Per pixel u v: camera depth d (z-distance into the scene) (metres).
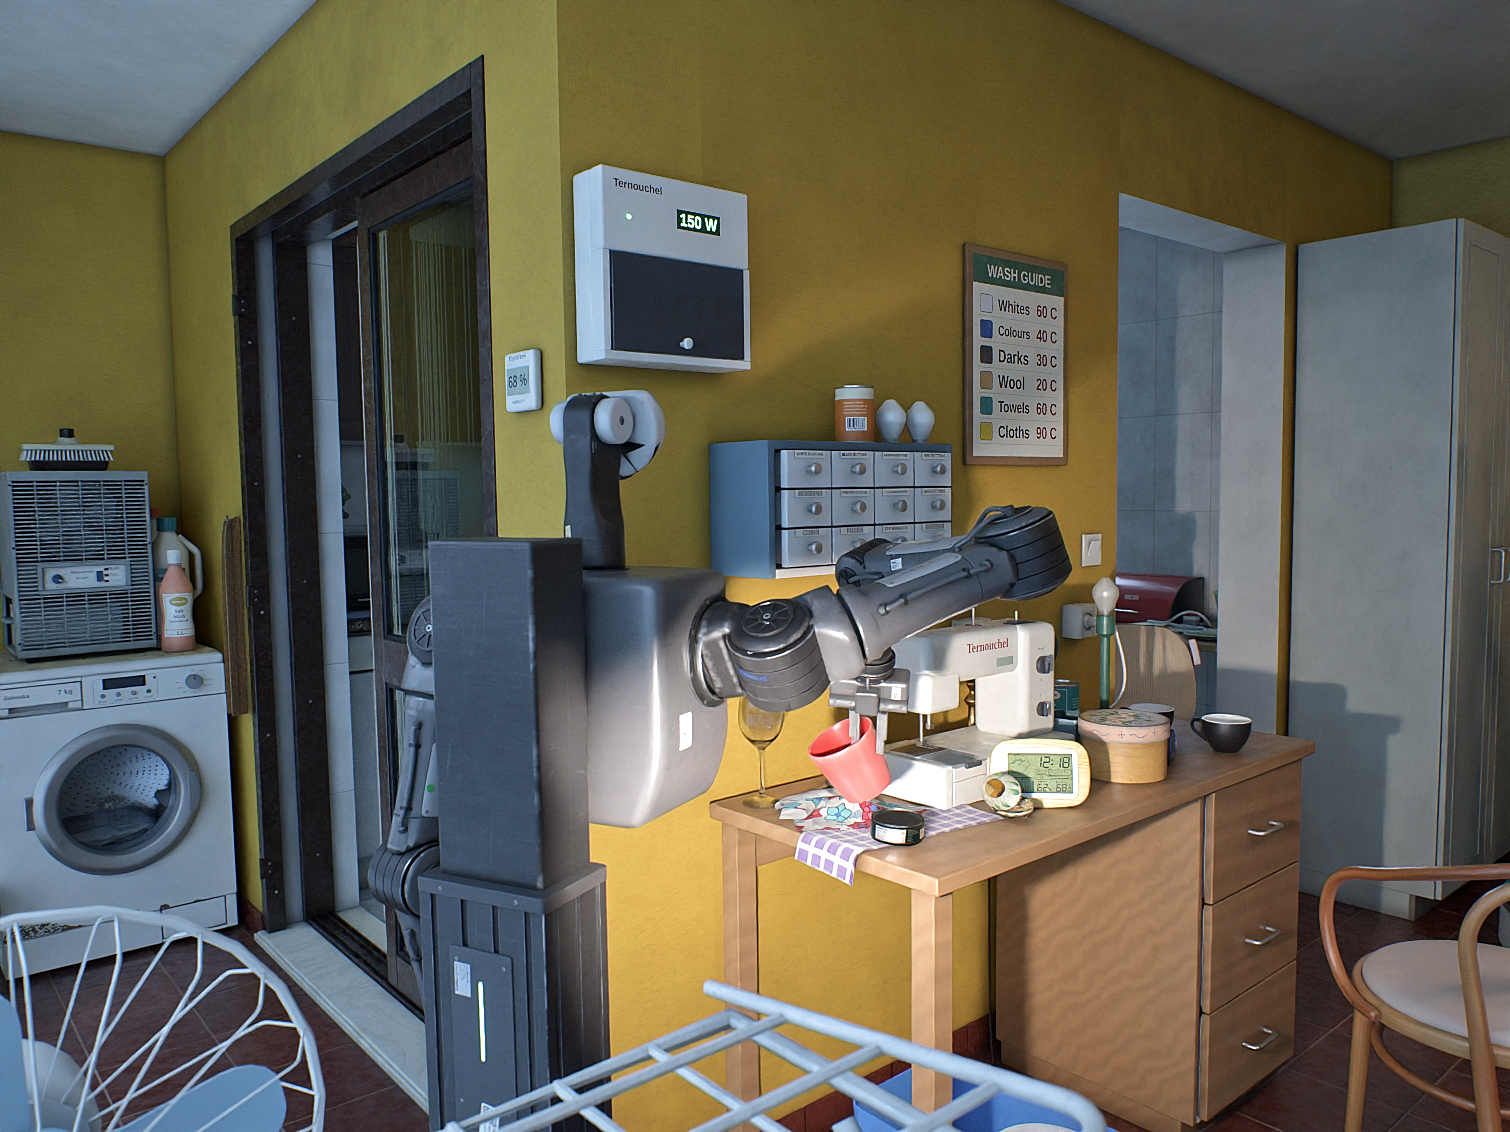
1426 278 3.153
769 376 2.065
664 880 1.963
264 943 3.190
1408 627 3.246
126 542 3.242
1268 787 2.256
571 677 1.132
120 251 3.589
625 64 1.829
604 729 1.172
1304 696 3.490
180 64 2.881
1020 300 2.523
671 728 1.160
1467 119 3.455
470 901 1.115
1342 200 3.644
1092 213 2.715
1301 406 3.444
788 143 2.067
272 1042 2.650
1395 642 3.276
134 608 3.486
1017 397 2.533
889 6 2.223
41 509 3.099
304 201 2.706
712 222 1.853
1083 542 2.745
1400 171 3.885
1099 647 2.826
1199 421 4.514
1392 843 3.313
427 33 2.096
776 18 2.034
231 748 3.431
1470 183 3.722
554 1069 1.095
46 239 3.453
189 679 3.201
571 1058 1.121
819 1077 0.648
